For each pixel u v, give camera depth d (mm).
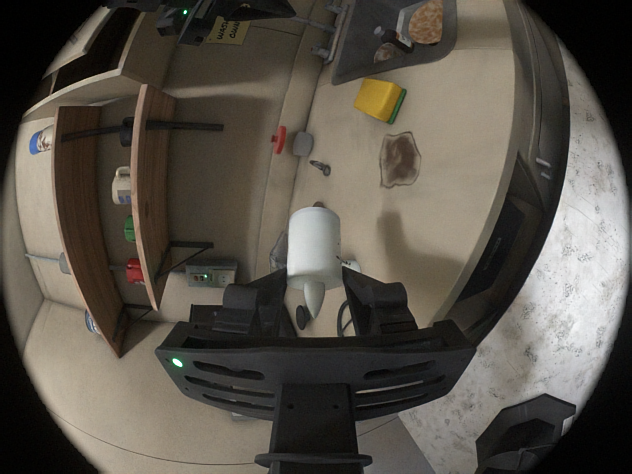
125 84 237
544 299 146
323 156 499
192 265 679
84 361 365
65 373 231
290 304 694
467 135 167
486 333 752
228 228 714
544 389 93
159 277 493
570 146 91
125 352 545
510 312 196
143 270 416
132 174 313
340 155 423
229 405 79
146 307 714
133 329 664
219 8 88
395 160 277
